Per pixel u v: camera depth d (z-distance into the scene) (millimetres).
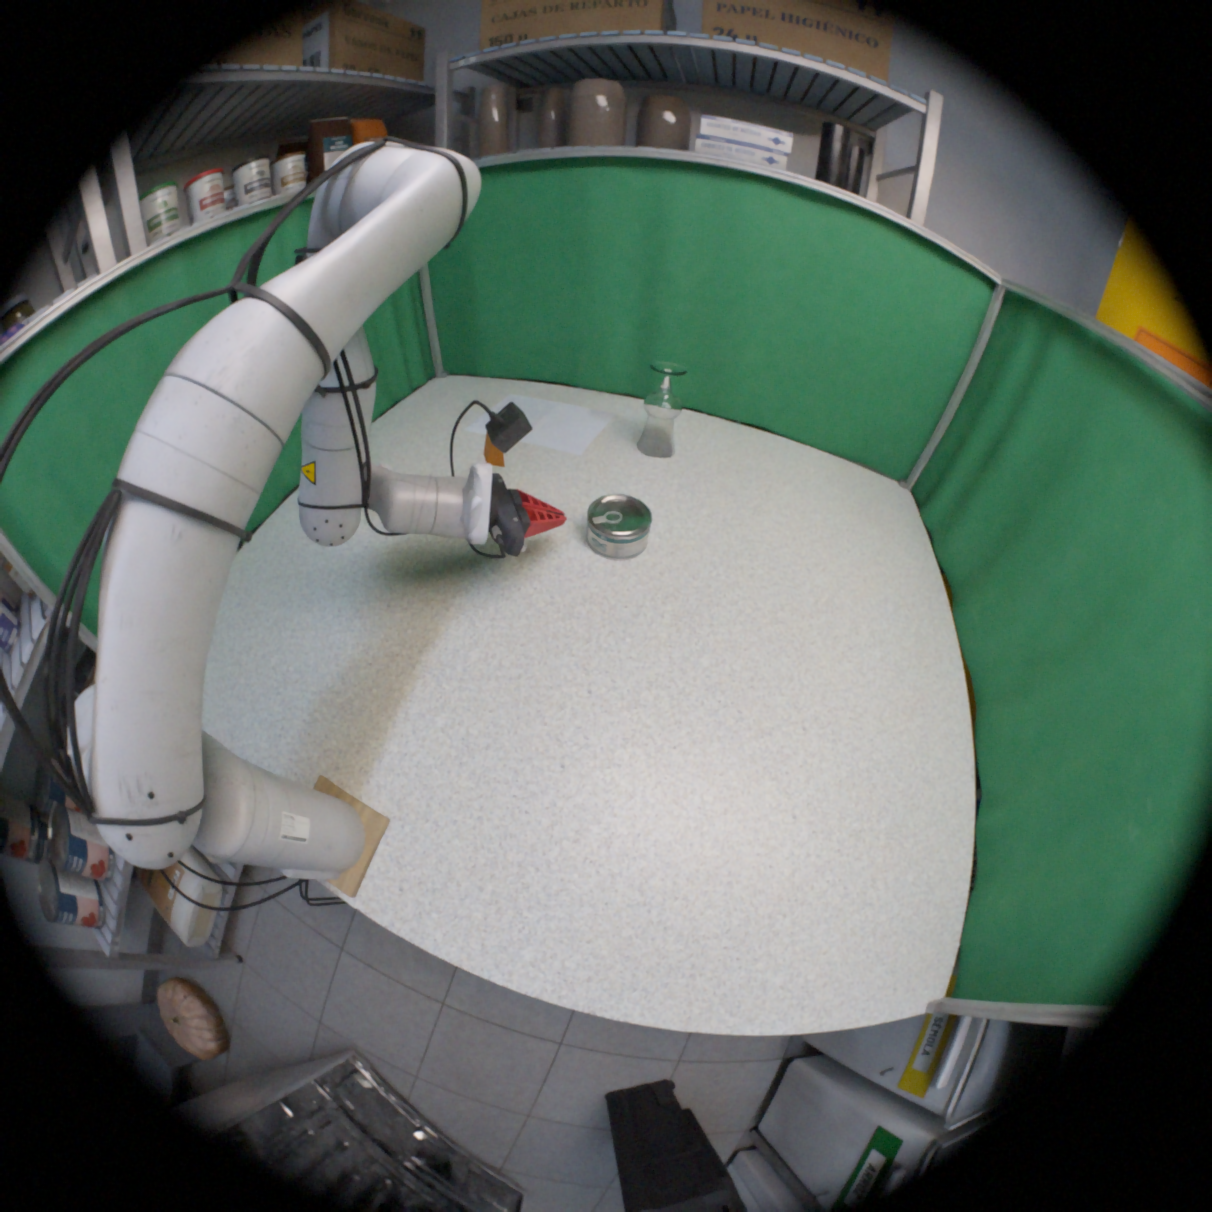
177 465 100
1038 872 178
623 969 289
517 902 331
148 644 101
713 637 534
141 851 80
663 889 344
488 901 329
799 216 468
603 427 850
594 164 492
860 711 466
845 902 315
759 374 803
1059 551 300
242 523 151
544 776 418
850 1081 255
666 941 308
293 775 383
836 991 243
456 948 293
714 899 335
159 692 108
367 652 497
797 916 314
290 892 747
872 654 522
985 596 483
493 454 407
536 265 741
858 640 537
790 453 845
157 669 107
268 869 771
